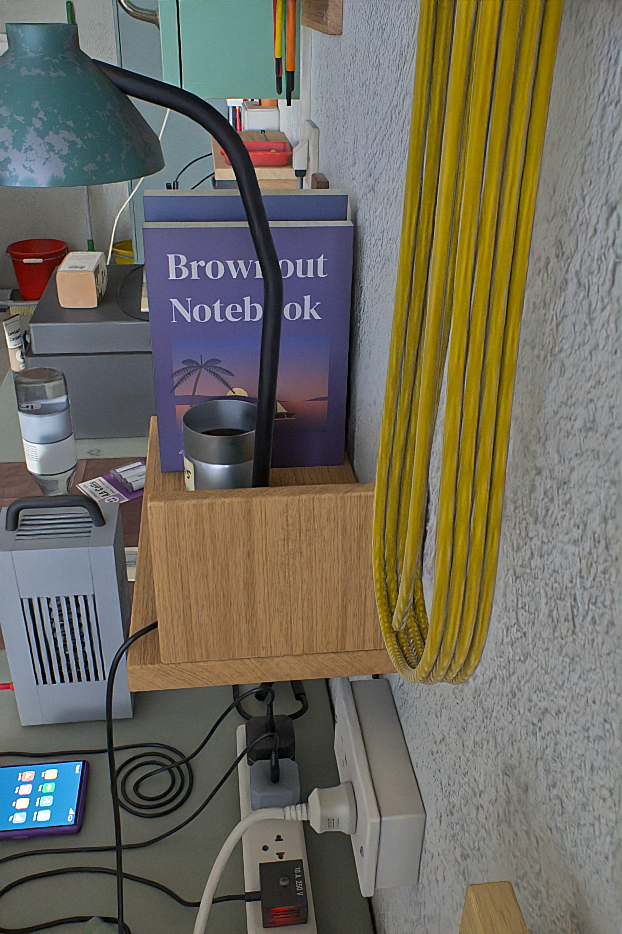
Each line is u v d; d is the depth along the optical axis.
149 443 0.721
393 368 0.234
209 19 0.837
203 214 0.612
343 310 0.628
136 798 0.774
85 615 0.785
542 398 0.295
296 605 0.475
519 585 0.325
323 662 0.499
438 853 0.469
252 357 0.638
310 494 0.442
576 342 0.266
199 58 0.853
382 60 0.526
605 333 0.246
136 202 3.317
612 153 0.238
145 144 0.397
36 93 0.371
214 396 0.650
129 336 1.311
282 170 0.922
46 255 4.083
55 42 0.378
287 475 0.677
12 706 0.869
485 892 0.269
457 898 0.434
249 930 0.638
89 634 0.838
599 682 0.260
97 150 0.376
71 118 0.373
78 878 0.704
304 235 0.597
